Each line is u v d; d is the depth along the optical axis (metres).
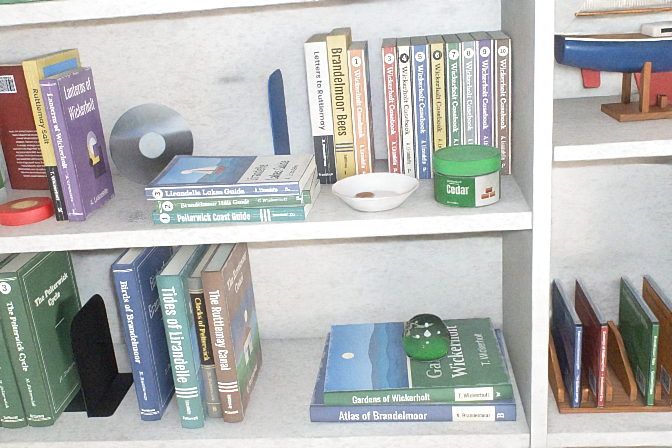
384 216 0.871
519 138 0.918
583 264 1.153
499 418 0.971
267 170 0.920
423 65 0.951
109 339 1.146
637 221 1.122
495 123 0.966
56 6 0.812
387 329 1.148
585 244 1.142
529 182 0.857
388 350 1.086
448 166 0.865
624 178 1.101
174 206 0.897
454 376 1.005
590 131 0.868
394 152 0.997
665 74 0.908
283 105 1.080
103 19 1.086
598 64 0.884
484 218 0.854
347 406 0.994
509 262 1.071
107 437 1.014
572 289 1.169
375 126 1.106
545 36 0.776
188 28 1.080
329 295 1.208
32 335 1.006
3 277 0.971
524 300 0.941
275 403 1.059
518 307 1.000
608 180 1.104
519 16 0.873
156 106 1.049
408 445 0.968
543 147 0.816
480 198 0.869
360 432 0.977
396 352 1.079
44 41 1.105
